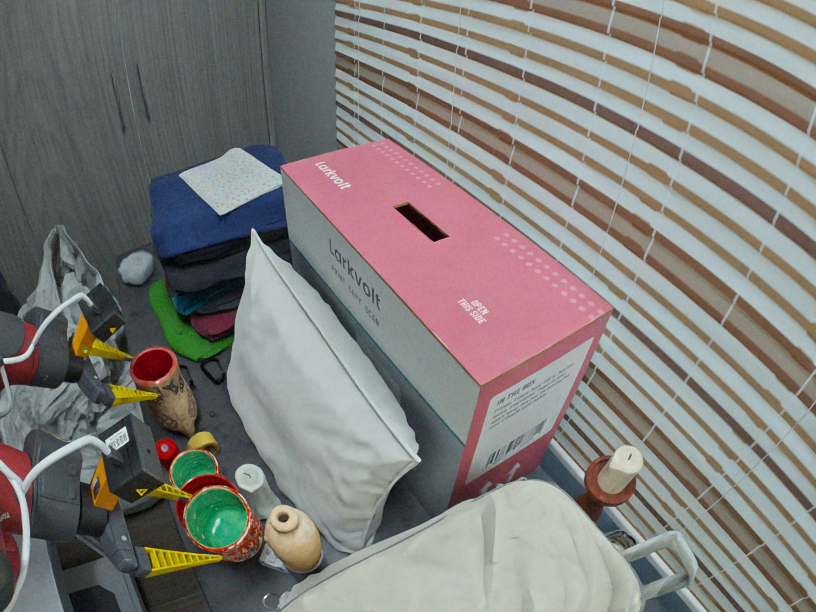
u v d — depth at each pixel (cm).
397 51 76.8
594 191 52.2
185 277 87.0
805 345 32.8
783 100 27.7
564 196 56.9
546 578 42.0
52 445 33.3
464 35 60.6
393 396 60.8
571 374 56.8
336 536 65.1
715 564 47.3
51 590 61.5
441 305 51.4
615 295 55.0
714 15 30.1
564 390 59.1
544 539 45.6
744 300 38.4
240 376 79.6
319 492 63.8
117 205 154.3
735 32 29.0
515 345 47.4
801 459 34.4
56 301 116.4
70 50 110.0
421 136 80.3
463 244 59.5
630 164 46.5
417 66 73.3
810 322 31.7
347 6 85.4
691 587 52.2
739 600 43.4
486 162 67.8
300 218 74.1
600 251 54.3
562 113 51.8
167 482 73.7
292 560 49.7
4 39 92.0
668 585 39.2
